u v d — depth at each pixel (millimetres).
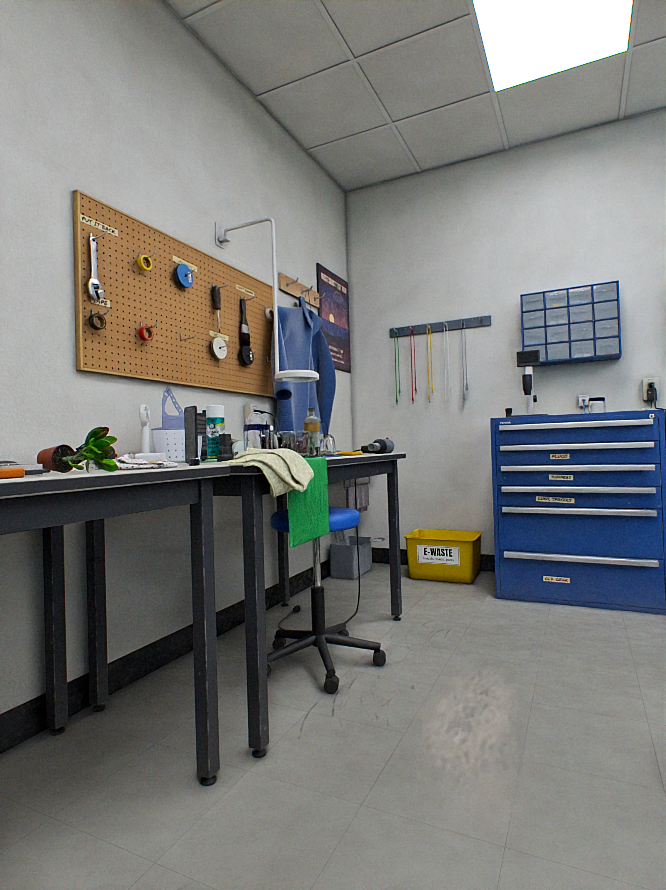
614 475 2356
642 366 2791
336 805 1123
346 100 2619
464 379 3209
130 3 1856
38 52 1525
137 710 1564
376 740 1368
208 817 1097
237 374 2335
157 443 1662
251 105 2548
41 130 1526
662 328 2751
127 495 1018
